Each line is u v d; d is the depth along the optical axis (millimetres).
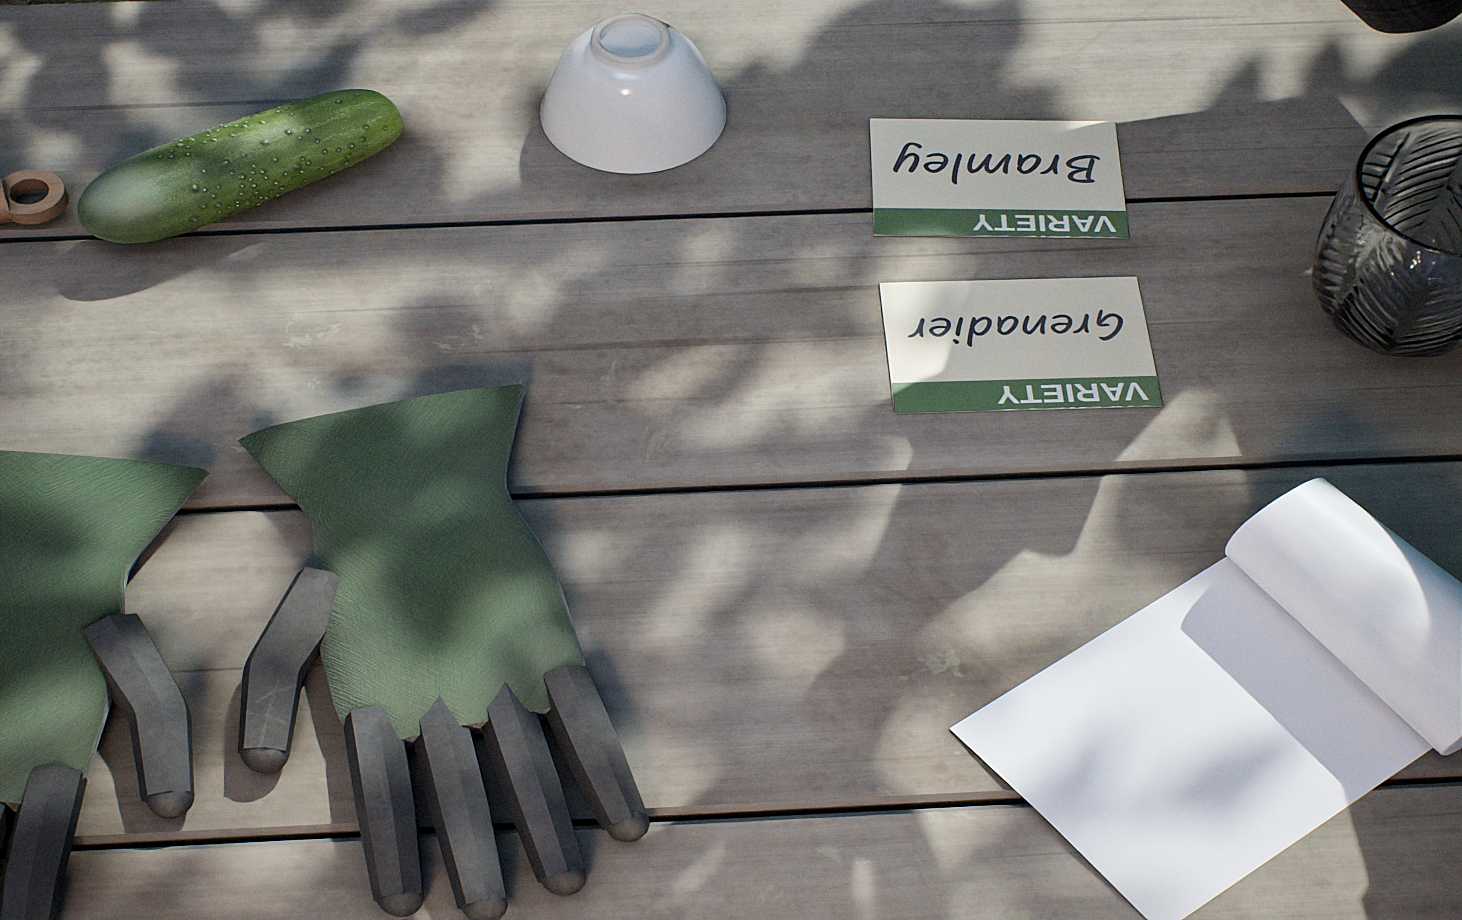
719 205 941
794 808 787
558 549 843
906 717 805
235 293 909
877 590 836
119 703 786
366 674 788
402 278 915
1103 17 1010
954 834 779
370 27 996
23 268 914
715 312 909
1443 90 988
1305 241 937
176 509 836
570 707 782
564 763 792
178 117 963
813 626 826
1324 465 881
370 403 879
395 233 929
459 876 748
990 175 952
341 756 792
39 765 766
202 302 906
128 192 890
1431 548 852
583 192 944
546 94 956
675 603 830
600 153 943
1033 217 939
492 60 986
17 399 876
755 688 811
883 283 917
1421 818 787
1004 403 884
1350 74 993
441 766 767
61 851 749
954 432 877
